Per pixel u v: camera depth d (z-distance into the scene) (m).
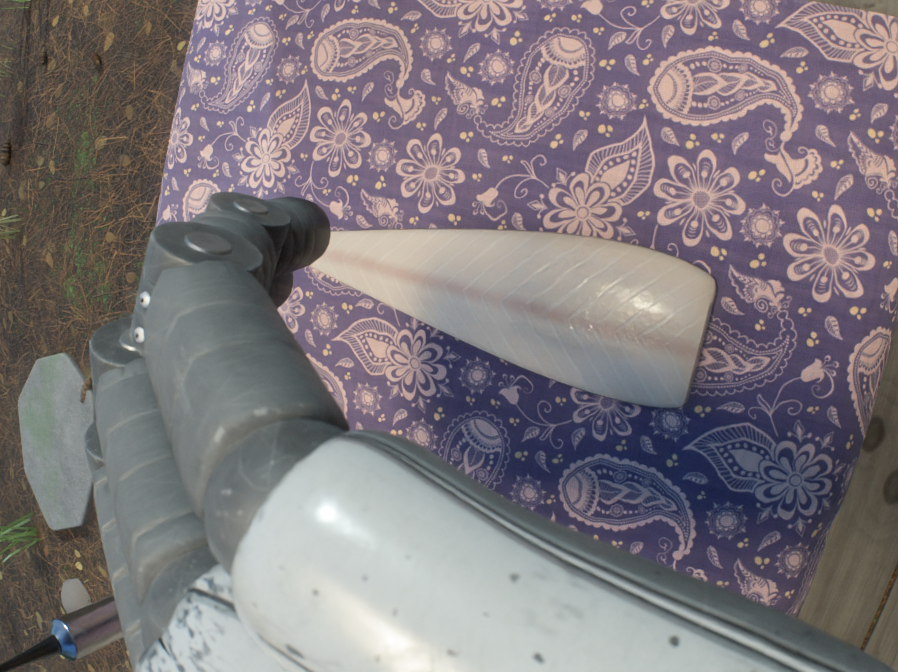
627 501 0.282
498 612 0.055
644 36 0.265
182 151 0.378
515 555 0.059
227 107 0.363
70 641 0.268
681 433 0.270
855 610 0.810
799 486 0.248
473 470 0.313
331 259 0.334
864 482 0.801
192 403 0.077
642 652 0.053
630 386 0.270
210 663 0.069
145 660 0.075
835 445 0.243
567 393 0.291
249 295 0.094
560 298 0.274
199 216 0.123
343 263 0.330
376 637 0.055
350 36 0.326
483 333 0.297
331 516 0.060
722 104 0.254
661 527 0.274
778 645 0.054
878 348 0.239
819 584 0.832
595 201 0.280
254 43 0.353
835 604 0.822
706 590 0.061
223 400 0.074
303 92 0.341
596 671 0.052
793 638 0.055
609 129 0.275
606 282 0.266
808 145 0.236
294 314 0.352
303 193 0.345
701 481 0.264
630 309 0.262
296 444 0.070
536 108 0.288
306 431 0.073
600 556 0.062
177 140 0.380
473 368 0.310
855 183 0.230
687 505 0.268
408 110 0.314
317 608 0.057
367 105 0.324
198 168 0.375
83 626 0.277
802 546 0.251
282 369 0.081
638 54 0.267
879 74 0.220
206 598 0.074
